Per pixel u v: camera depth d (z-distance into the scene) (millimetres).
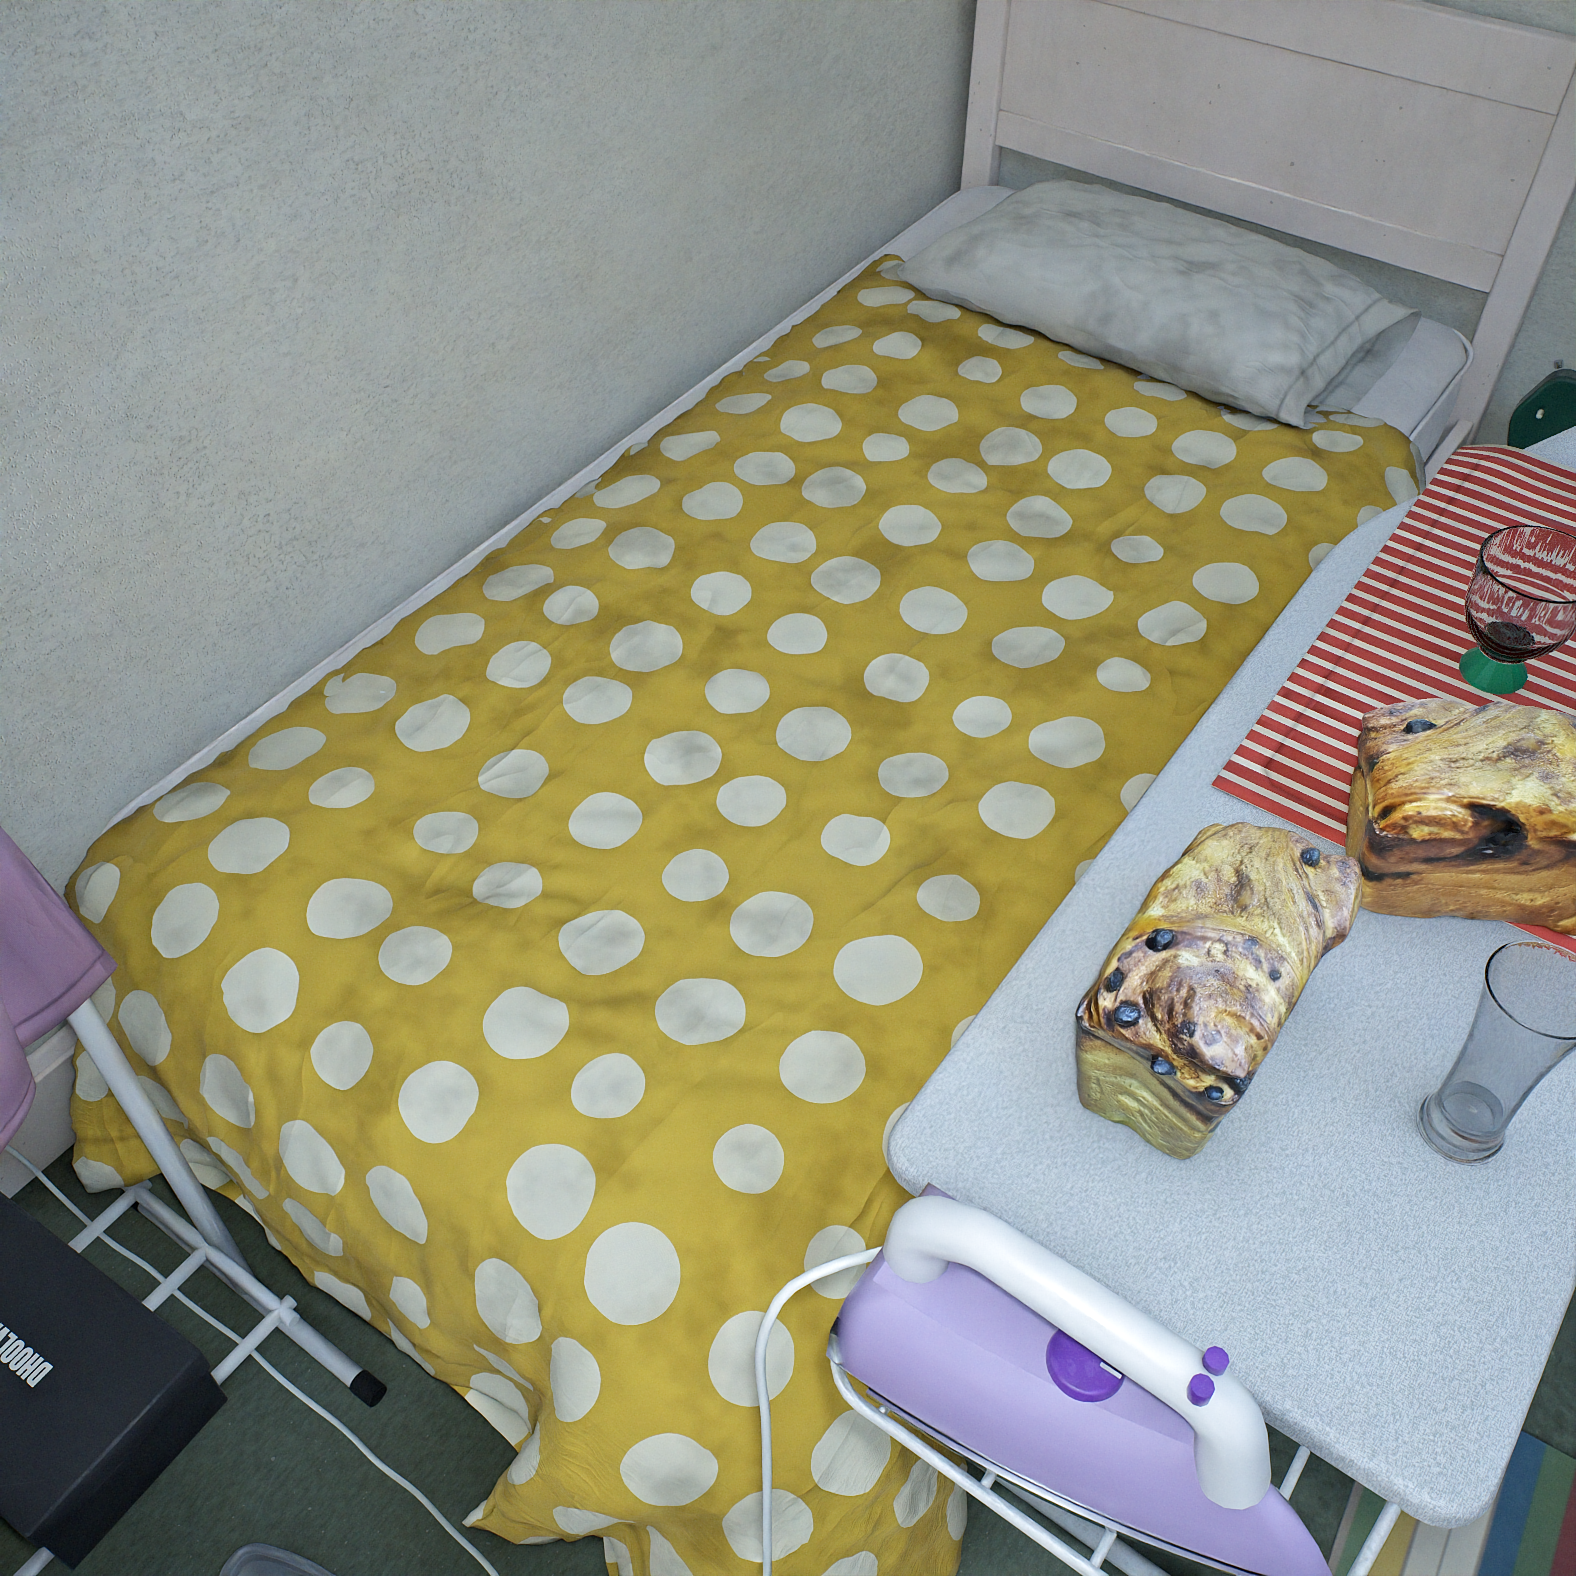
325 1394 1718
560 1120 1328
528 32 1769
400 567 1985
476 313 1897
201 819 1575
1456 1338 867
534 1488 1303
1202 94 2385
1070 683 1700
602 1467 1259
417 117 1689
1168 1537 798
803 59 2228
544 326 2012
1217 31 2307
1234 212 2463
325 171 1619
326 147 1607
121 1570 1598
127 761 1748
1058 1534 1618
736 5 2052
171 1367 1471
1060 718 1668
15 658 1566
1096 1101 948
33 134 1349
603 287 2077
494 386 1982
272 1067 1424
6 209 1358
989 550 1891
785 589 1834
